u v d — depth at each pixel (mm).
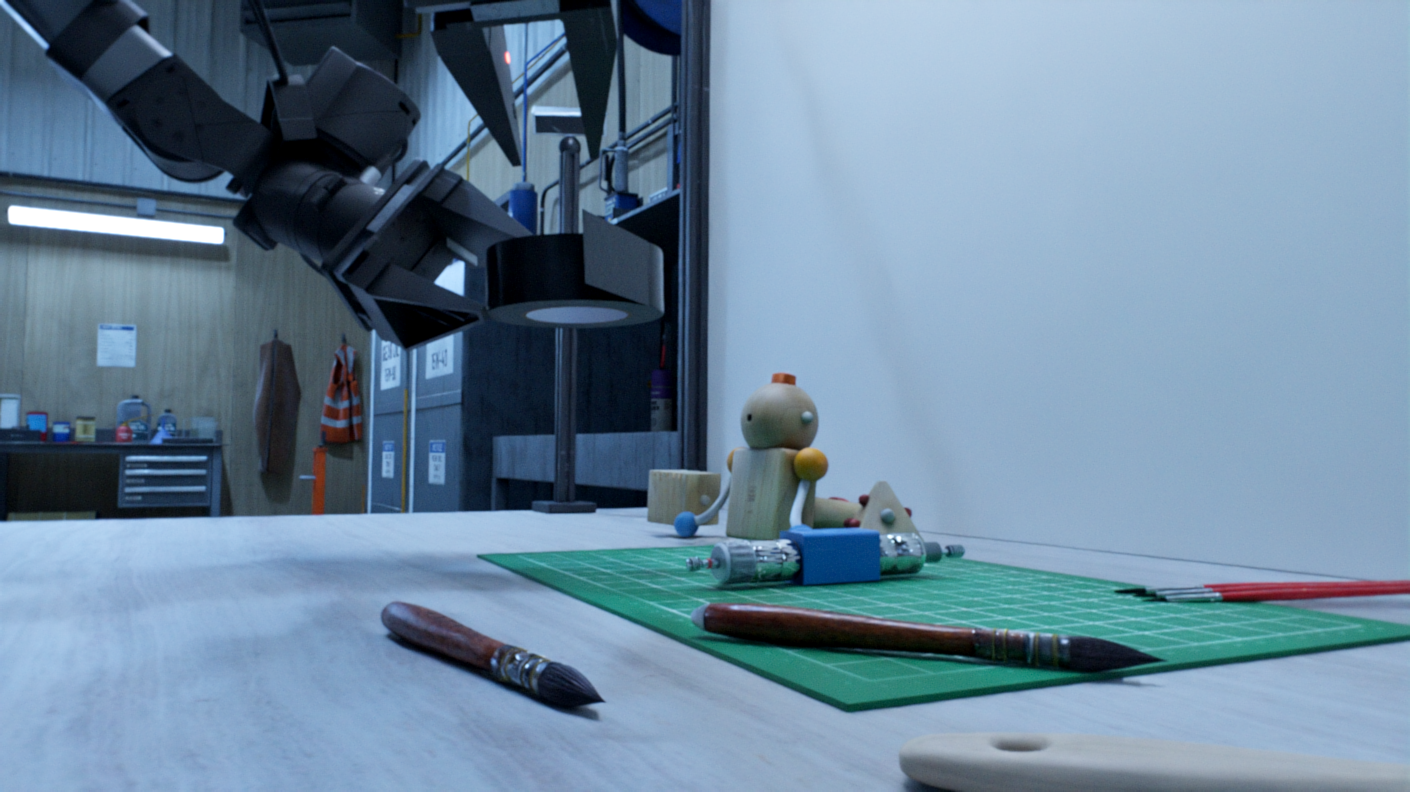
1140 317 749
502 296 586
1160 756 206
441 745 253
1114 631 410
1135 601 494
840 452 1066
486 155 5426
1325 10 637
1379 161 606
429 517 1093
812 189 1128
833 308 1086
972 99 911
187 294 6867
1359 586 509
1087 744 216
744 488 766
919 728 272
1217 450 691
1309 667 355
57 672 331
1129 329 757
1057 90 825
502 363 3089
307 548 746
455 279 3133
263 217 672
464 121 5910
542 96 4664
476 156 5595
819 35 1126
